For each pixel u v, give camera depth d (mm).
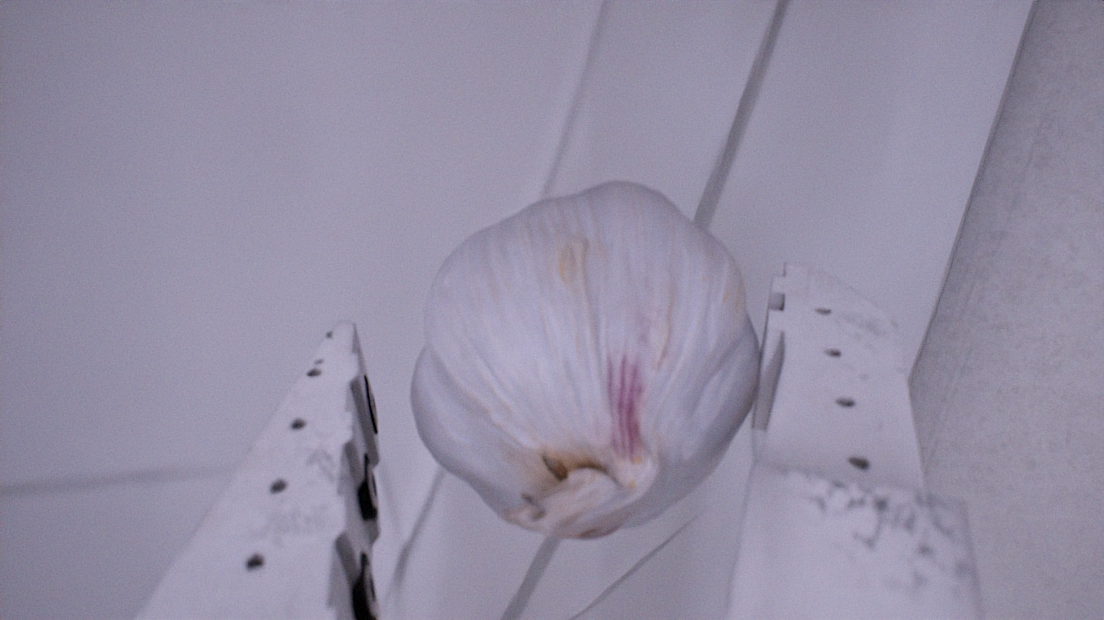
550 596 250
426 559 206
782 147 252
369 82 151
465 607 222
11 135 115
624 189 101
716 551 318
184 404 148
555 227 95
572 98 186
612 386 90
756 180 249
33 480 134
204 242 140
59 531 140
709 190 232
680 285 95
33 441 132
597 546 257
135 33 122
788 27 233
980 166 334
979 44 304
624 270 93
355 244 161
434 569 209
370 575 84
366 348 171
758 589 57
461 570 216
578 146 192
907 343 349
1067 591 340
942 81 299
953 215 334
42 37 114
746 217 252
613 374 90
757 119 238
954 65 300
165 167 131
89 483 140
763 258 267
